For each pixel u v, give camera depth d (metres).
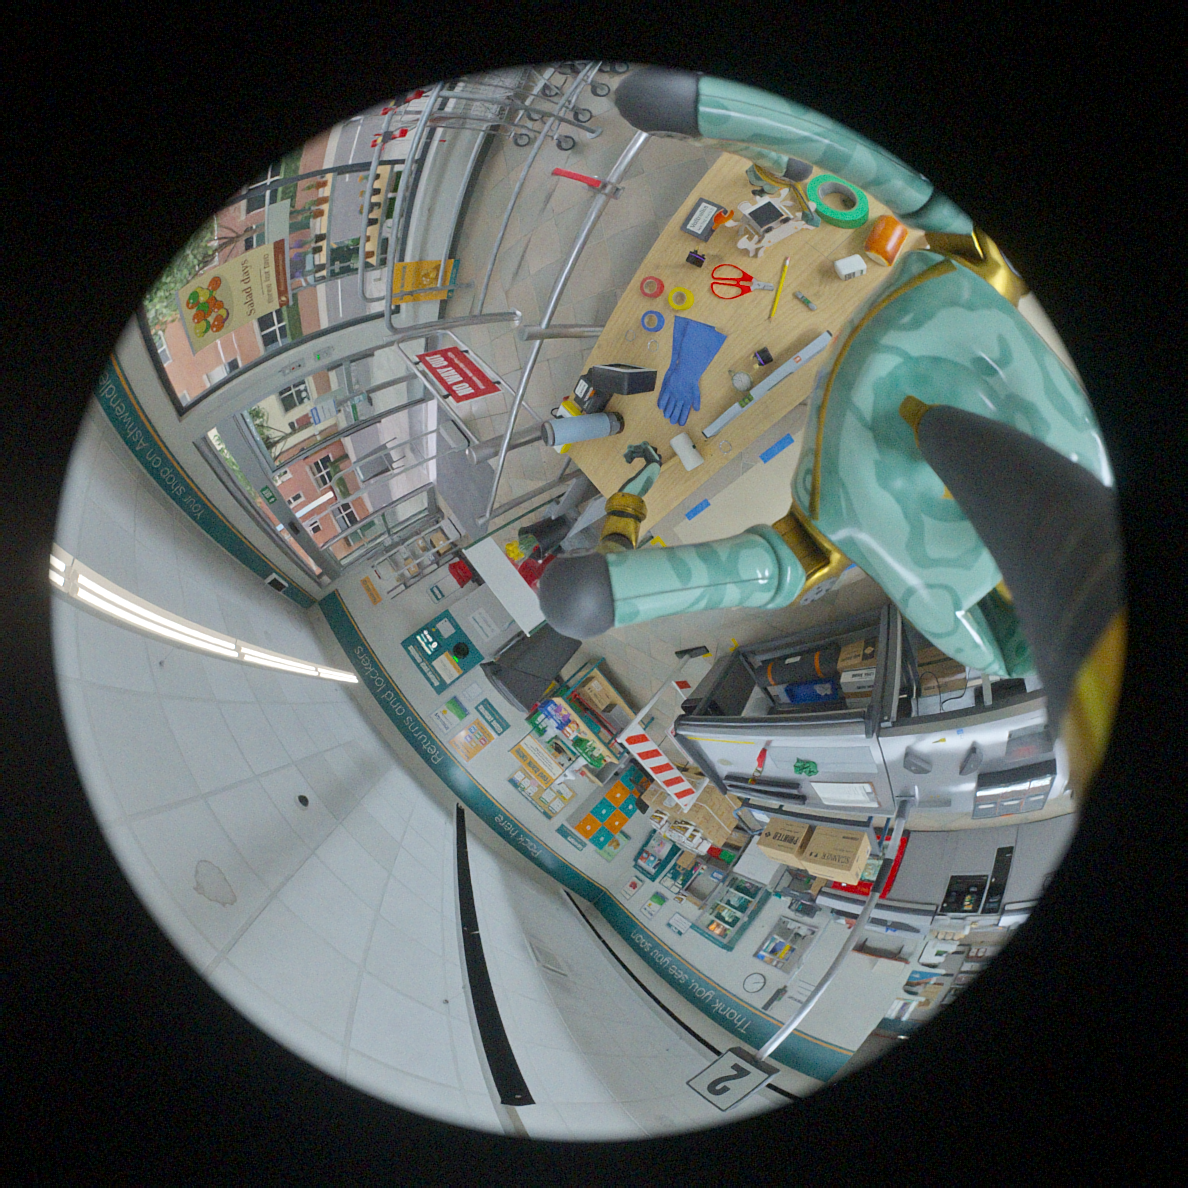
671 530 1.949
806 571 0.233
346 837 1.472
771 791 1.270
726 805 3.201
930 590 0.127
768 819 1.414
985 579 0.087
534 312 1.495
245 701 1.348
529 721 5.020
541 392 1.949
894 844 0.525
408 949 0.913
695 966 2.194
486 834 4.361
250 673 1.605
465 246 1.291
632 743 2.057
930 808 0.531
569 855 4.761
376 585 4.887
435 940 1.189
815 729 0.872
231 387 0.901
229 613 1.628
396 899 1.323
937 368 0.065
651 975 2.343
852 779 0.820
